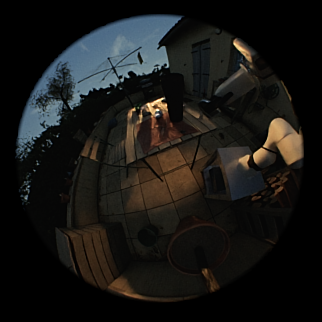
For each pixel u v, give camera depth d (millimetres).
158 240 580
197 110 1650
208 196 613
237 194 269
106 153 1660
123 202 936
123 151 801
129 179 1113
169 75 237
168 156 1150
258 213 183
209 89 1494
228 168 361
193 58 1013
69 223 354
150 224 713
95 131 1639
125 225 743
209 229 314
